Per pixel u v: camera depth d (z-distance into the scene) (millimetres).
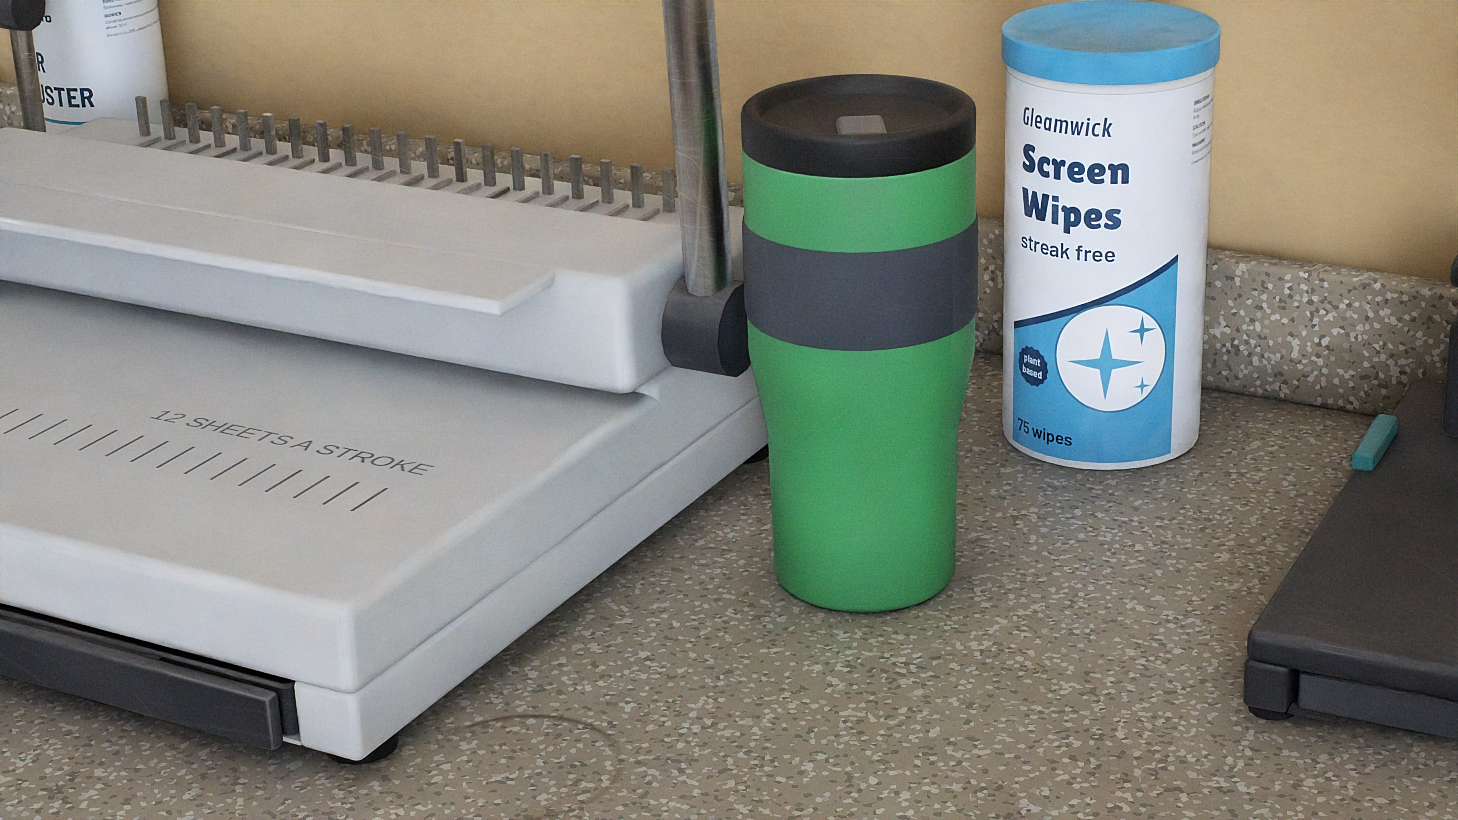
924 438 874
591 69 1210
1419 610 821
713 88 886
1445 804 773
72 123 1227
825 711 837
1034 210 979
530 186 1045
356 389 947
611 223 960
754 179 850
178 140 1123
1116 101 946
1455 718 794
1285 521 959
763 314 864
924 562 896
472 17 1233
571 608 911
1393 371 1035
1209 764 799
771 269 853
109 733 839
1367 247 1053
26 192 1020
